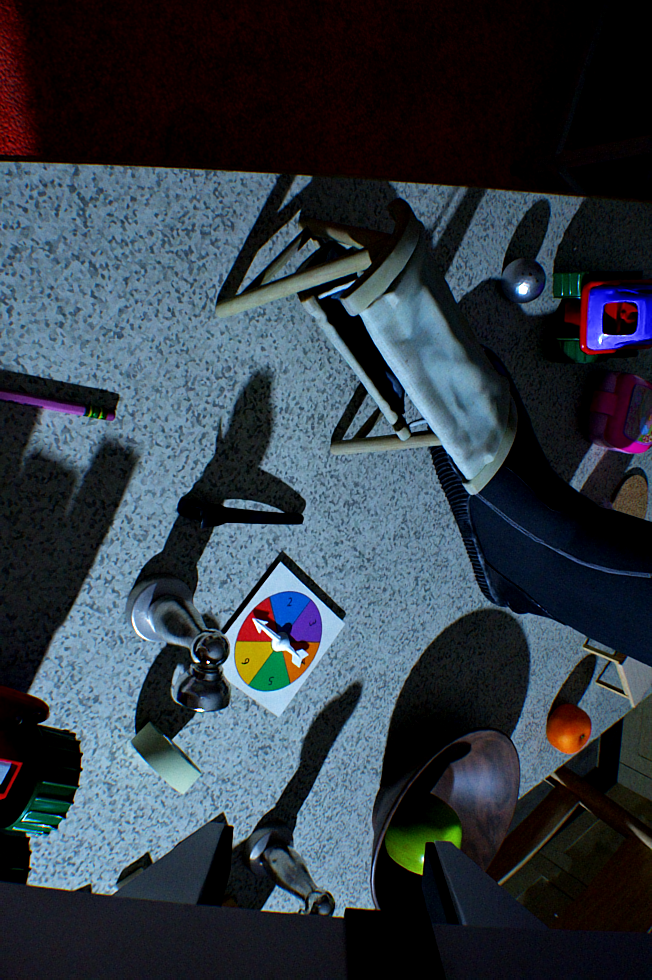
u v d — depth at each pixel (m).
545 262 0.689
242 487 0.512
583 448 0.799
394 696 0.669
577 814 2.450
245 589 0.532
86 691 0.463
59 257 0.399
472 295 0.630
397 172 1.471
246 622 0.532
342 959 0.071
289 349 0.515
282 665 0.564
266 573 0.542
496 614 0.751
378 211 0.543
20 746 0.390
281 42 1.239
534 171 1.646
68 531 0.435
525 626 0.793
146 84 1.102
